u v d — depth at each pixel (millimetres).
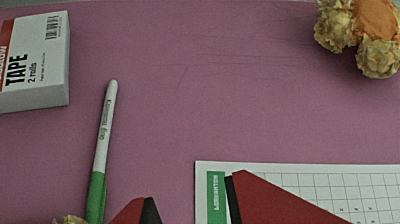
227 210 295
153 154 321
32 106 331
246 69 390
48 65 331
